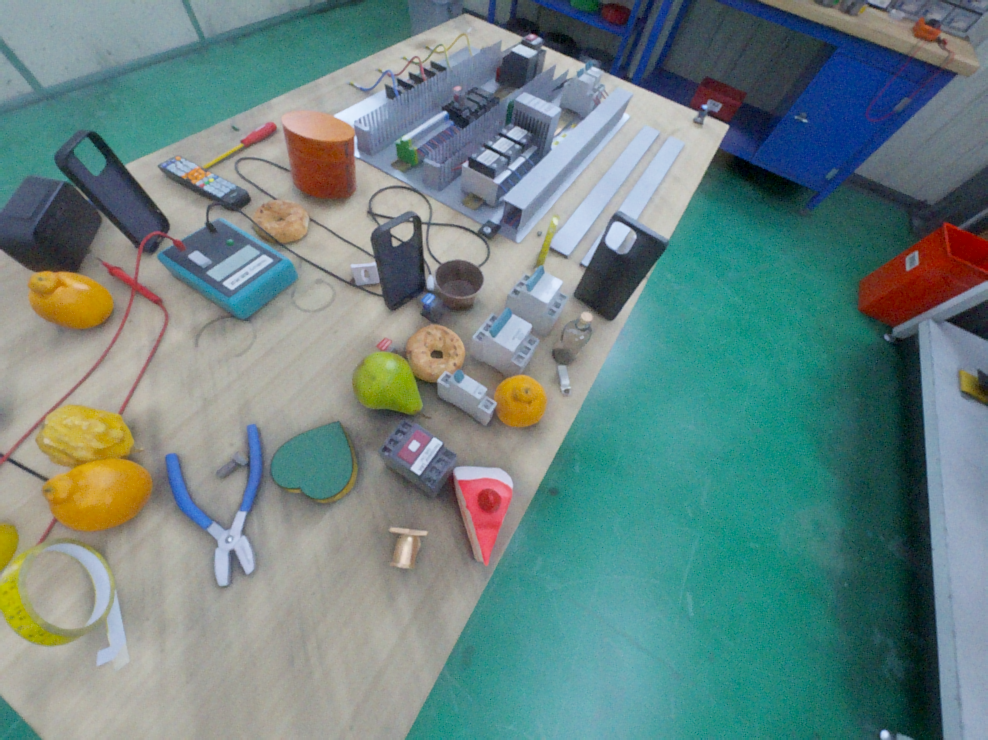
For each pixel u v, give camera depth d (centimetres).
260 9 249.6
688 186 81.2
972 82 202.5
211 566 36.5
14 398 41.7
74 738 29.8
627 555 118.5
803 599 118.9
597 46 279.3
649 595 113.7
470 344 53.3
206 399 44.5
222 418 43.6
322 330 51.3
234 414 44.1
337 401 46.5
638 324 167.6
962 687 95.1
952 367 152.6
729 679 105.7
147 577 35.4
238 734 31.1
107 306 46.2
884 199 252.5
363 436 44.8
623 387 149.8
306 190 60.5
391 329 52.8
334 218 62.2
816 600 119.3
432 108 79.4
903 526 135.9
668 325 169.7
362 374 41.2
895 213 245.4
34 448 39.5
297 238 58.1
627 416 143.5
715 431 145.3
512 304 54.1
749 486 135.8
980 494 124.3
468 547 40.3
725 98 226.8
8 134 174.6
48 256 46.9
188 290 51.6
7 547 34.4
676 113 97.6
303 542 38.5
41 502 37.3
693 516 127.6
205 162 64.8
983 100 204.9
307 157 56.2
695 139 92.0
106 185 46.9
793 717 103.3
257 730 31.3
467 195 68.1
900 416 161.2
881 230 232.9
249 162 66.3
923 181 240.2
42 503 37.2
